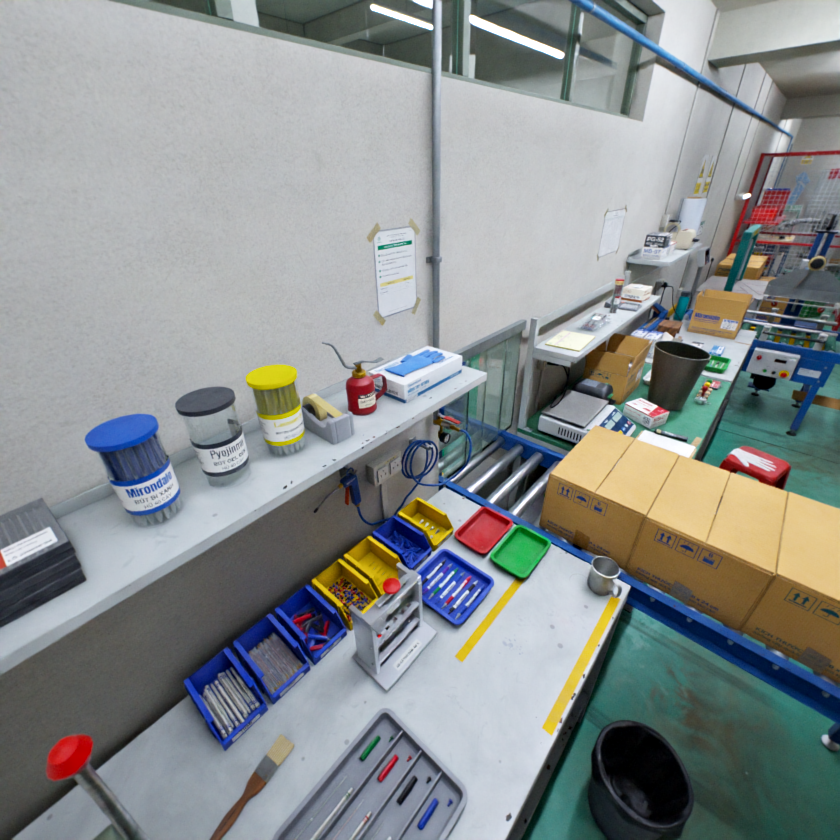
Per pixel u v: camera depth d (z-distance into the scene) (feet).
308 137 2.628
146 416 2.100
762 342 10.349
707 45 7.794
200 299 2.450
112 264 2.082
